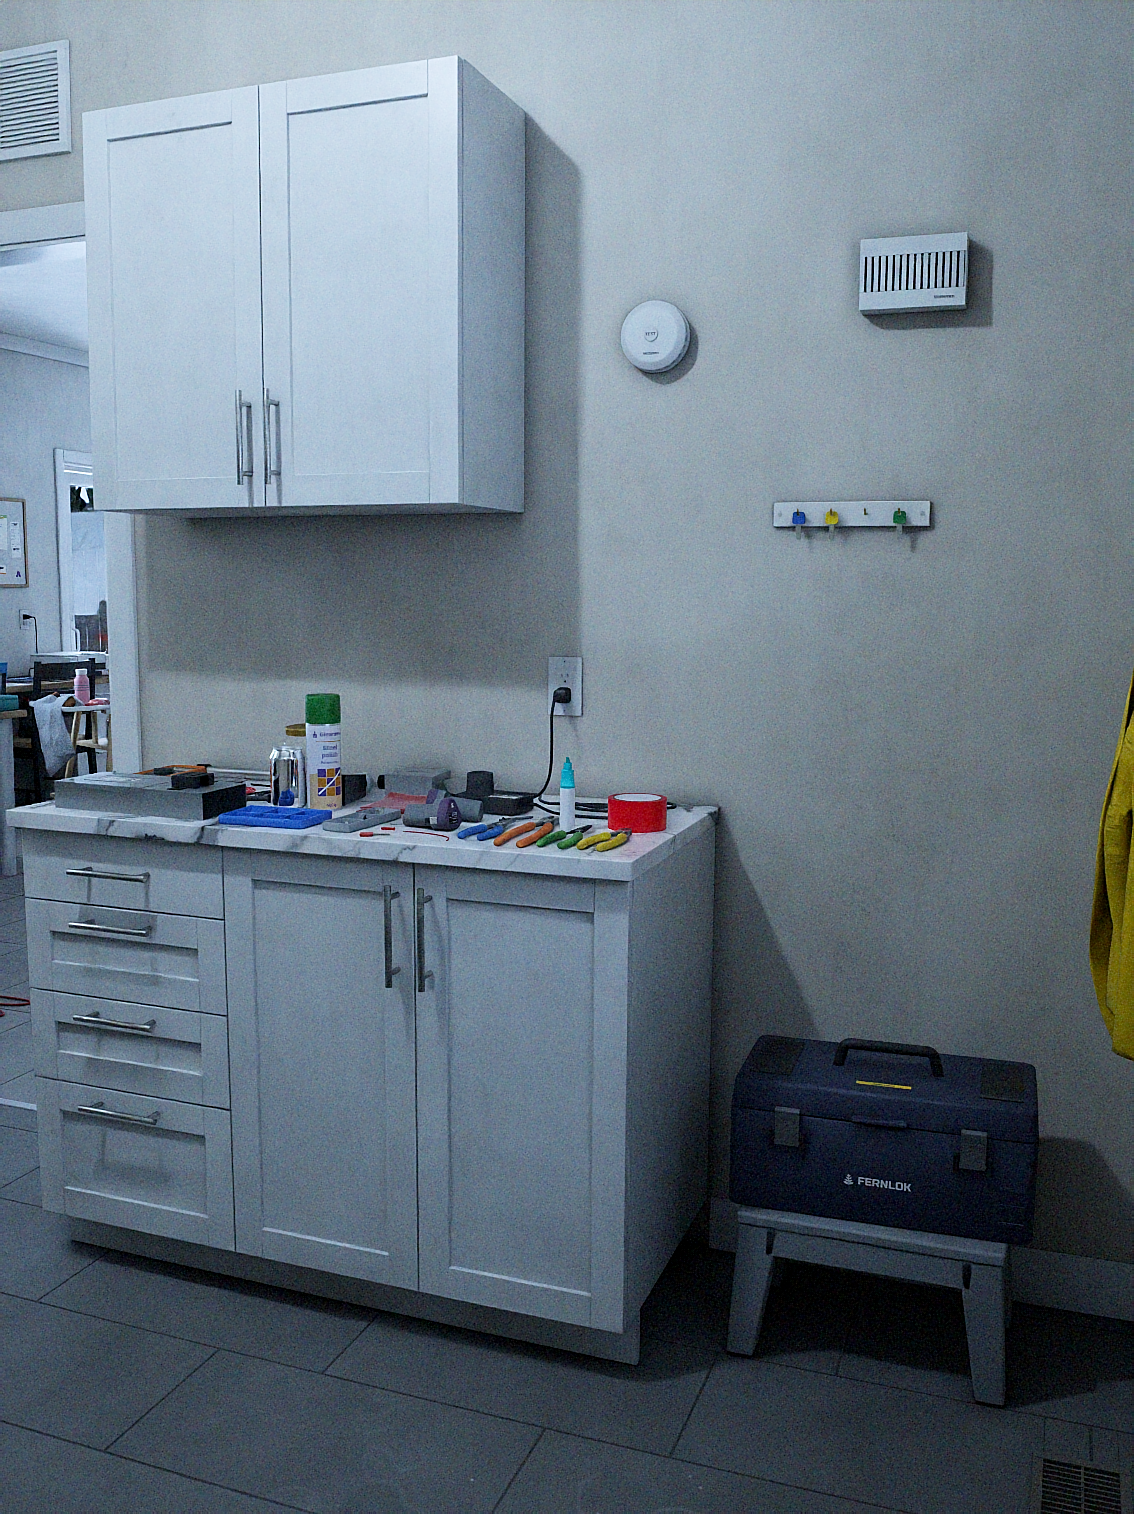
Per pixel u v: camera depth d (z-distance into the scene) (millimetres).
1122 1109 2356
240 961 2333
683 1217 2488
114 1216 2508
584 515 2572
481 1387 2182
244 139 2396
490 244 2400
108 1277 2516
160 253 2497
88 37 2830
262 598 2846
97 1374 2202
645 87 2429
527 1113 2182
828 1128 2192
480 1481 1948
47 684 7360
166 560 2920
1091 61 2168
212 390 2493
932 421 2328
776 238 2382
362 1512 1878
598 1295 2167
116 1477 1944
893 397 2345
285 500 2457
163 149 2468
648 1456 2009
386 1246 2311
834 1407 2133
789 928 2530
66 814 2402
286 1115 2350
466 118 2279
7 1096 3403
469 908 2172
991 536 2317
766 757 2505
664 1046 2298
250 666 2877
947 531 2342
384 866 2208
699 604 2514
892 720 2415
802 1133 2207
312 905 2277
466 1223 2248
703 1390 2178
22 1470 1954
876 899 2465
